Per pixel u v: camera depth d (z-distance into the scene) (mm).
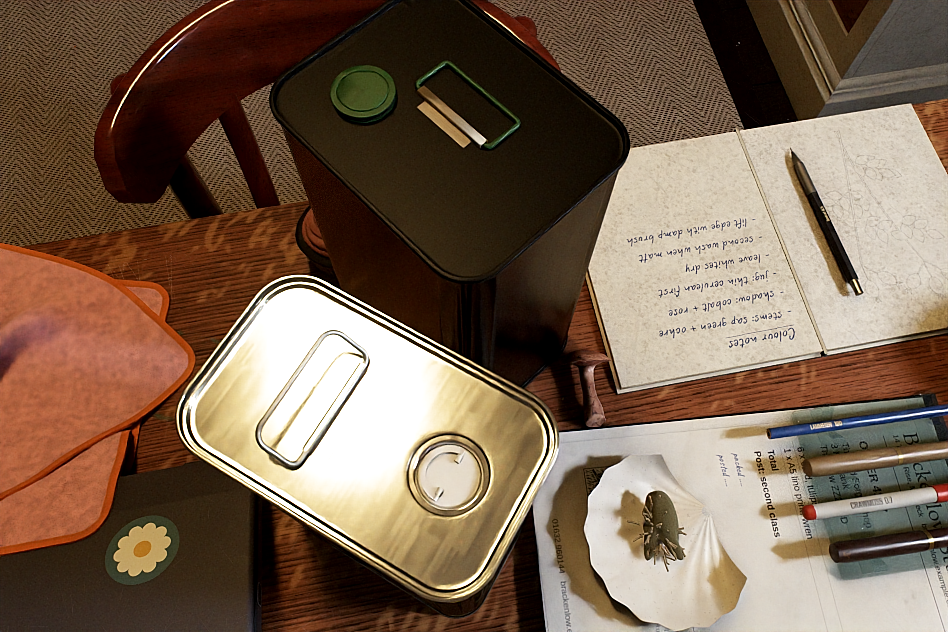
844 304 599
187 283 614
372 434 321
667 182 644
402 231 346
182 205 750
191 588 461
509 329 428
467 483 317
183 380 579
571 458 544
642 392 579
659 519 503
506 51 388
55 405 569
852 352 592
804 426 529
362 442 319
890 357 591
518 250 339
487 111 373
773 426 553
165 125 635
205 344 593
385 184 356
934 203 636
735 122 1552
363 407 325
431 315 401
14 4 1672
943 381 583
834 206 634
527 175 358
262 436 320
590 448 546
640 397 577
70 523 493
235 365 333
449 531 305
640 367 578
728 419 557
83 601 460
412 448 318
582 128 369
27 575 473
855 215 631
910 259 615
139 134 610
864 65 1401
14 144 1526
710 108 1566
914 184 643
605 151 364
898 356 591
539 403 321
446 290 351
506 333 429
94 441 543
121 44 1629
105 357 584
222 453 317
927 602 506
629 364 579
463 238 345
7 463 538
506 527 305
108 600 459
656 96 1578
